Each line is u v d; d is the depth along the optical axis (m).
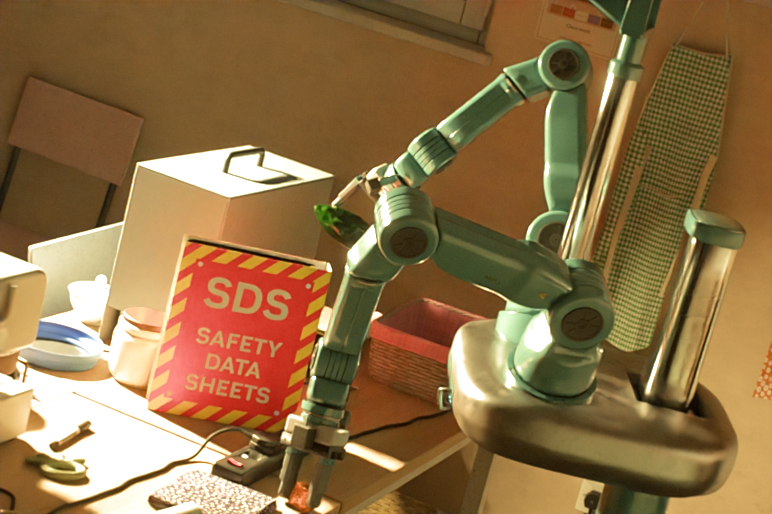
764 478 4.712
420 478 5.066
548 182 3.455
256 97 5.098
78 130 5.234
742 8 4.577
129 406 3.380
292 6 5.022
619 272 4.738
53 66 5.323
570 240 3.252
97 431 3.230
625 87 3.183
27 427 3.169
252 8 5.067
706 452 3.127
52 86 5.273
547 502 4.939
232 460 3.156
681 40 4.643
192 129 5.184
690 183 4.633
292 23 5.029
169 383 3.378
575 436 3.098
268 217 3.685
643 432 3.116
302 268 3.355
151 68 5.206
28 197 5.412
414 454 3.515
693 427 3.190
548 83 3.482
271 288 3.357
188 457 3.204
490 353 3.304
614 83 3.186
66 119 5.250
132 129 5.172
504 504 4.985
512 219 4.870
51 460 3.030
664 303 3.306
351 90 4.991
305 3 4.963
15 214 5.436
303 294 3.369
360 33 4.960
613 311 3.053
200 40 5.138
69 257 3.908
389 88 4.950
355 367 3.098
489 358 3.274
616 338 4.754
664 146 4.652
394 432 3.602
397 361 3.829
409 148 3.534
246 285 3.348
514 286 3.018
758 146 4.607
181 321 3.349
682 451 3.111
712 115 4.597
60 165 5.357
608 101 3.195
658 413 3.212
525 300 3.033
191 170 3.632
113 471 3.084
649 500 3.307
